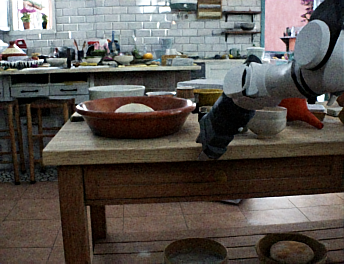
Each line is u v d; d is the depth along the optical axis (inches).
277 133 48.32
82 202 46.83
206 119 39.67
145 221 104.99
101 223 77.85
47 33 208.21
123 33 208.71
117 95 66.04
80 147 45.66
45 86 144.50
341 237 76.32
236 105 34.90
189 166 47.99
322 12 24.10
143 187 47.99
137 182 48.14
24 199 120.16
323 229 80.45
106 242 76.77
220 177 47.13
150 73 147.03
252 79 30.93
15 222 103.76
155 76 147.40
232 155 46.30
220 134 37.59
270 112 46.64
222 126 36.41
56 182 135.84
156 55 197.64
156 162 47.55
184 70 147.90
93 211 77.24
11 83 143.41
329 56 23.38
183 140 48.50
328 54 23.29
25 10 209.45
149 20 208.67
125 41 209.60
